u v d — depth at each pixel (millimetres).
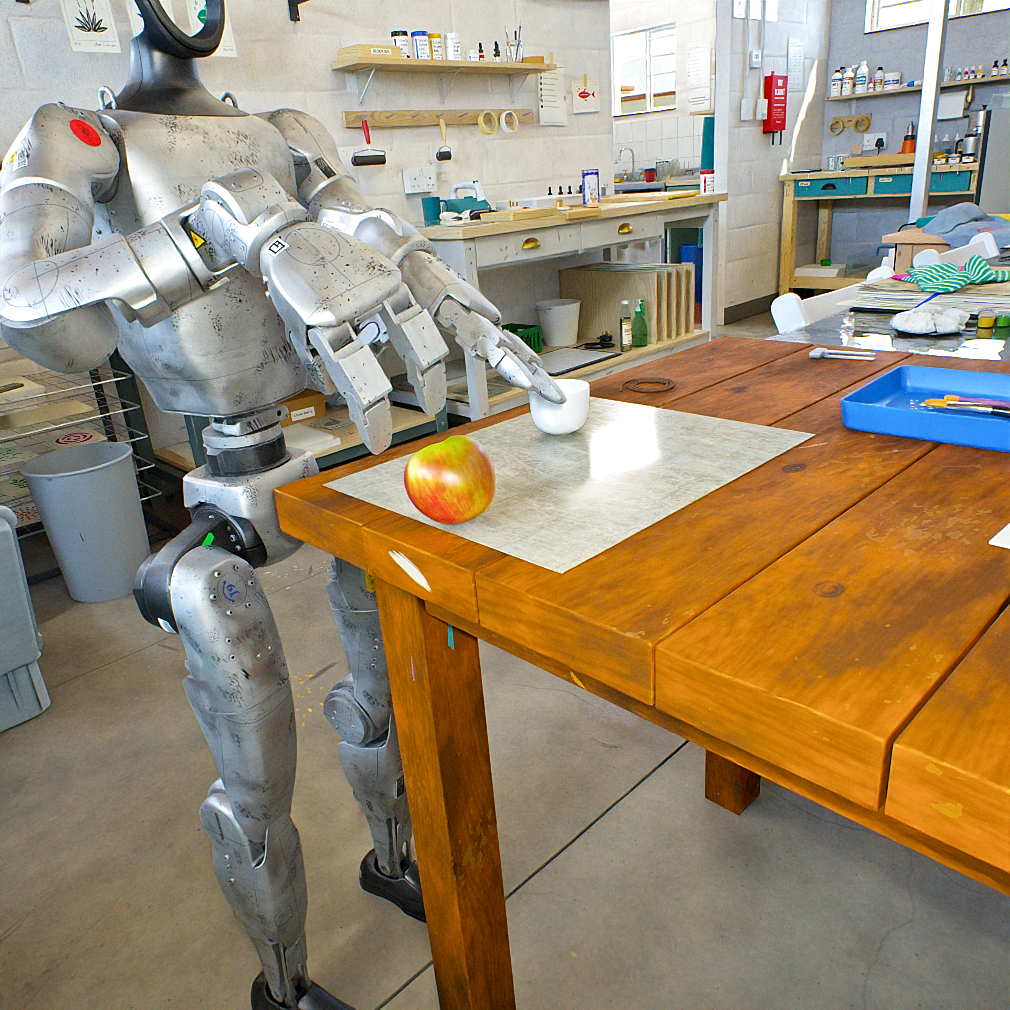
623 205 3588
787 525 613
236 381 832
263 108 3085
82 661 2051
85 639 2154
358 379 550
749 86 5067
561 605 526
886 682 425
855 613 490
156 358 808
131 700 1873
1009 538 560
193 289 615
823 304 1765
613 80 7008
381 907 1285
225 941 1248
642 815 1424
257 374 851
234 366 825
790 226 5580
